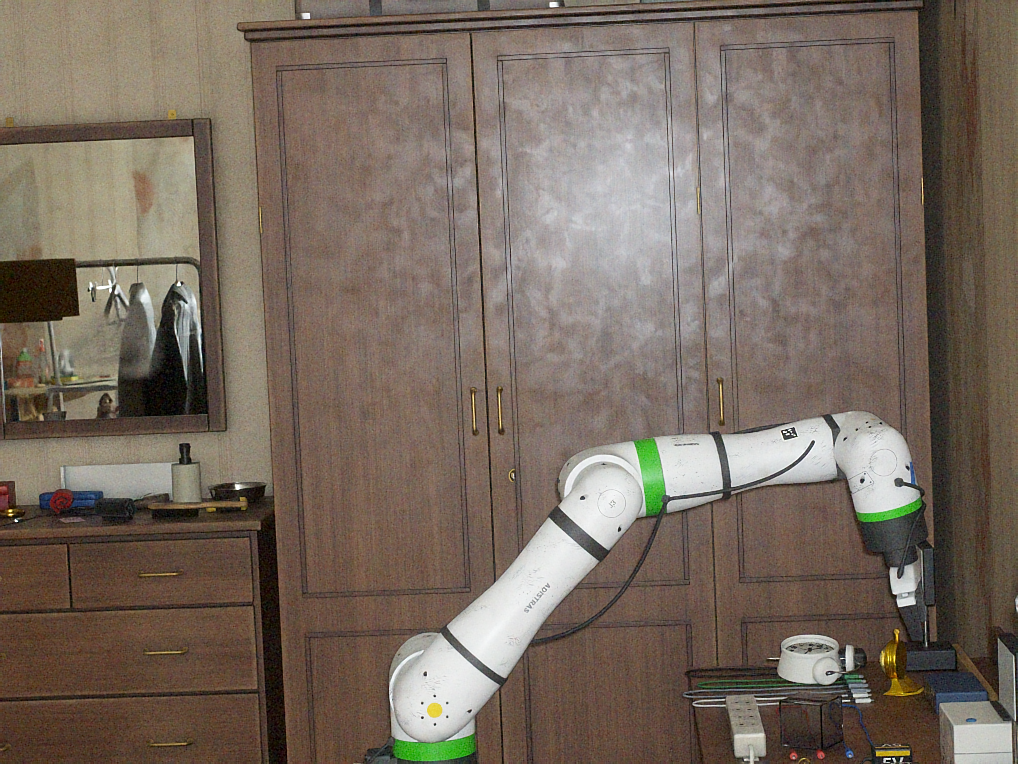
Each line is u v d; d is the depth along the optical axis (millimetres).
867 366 5131
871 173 5099
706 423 5158
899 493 3522
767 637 5188
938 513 5435
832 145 5098
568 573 3448
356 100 5141
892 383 5131
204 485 5872
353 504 5210
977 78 4590
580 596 5201
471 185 5143
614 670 5210
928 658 4297
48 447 5884
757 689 4189
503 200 5138
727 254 5125
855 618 5171
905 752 3546
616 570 5193
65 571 5407
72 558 5404
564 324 5156
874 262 5113
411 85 5132
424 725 3437
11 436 5857
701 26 5092
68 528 5390
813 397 5142
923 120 5423
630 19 5087
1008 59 4219
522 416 5176
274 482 5215
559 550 3441
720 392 5120
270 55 5142
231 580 5390
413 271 5163
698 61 5098
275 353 5192
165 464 5826
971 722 3437
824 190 5106
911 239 5105
